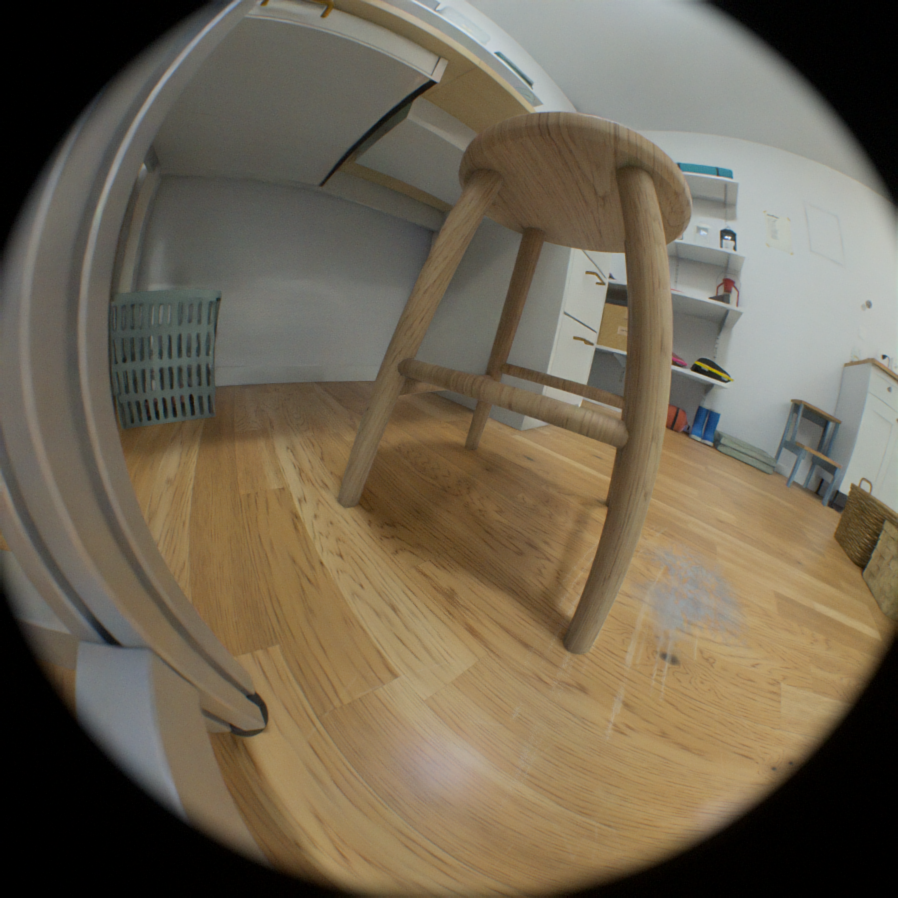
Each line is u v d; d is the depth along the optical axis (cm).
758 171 55.4
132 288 30.3
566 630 19.5
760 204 67.8
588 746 8.3
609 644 17.5
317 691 10.9
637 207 14.5
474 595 23.0
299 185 51.8
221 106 12.8
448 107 30.8
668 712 9.1
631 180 14.3
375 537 28.1
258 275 61.2
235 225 49.2
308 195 59.8
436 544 29.1
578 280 64.4
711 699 8.4
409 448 52.2
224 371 63.1
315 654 13.7
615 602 22.6
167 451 28.7
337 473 38.5
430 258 24.7
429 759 7.9
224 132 20.4
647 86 58.9
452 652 16.7
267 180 44.8
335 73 15.3
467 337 85.7
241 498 26.9
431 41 13.2
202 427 39.3
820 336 61.3
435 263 24.5
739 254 83.5
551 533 34.1
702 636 15.9
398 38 11.6
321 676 12.1
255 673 10.1
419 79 19.2
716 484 60.4
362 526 29.3
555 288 62.6
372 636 16.7
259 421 48.5
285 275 67.2
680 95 50.4
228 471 30.7
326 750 6.9
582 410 18.6
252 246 56.0
